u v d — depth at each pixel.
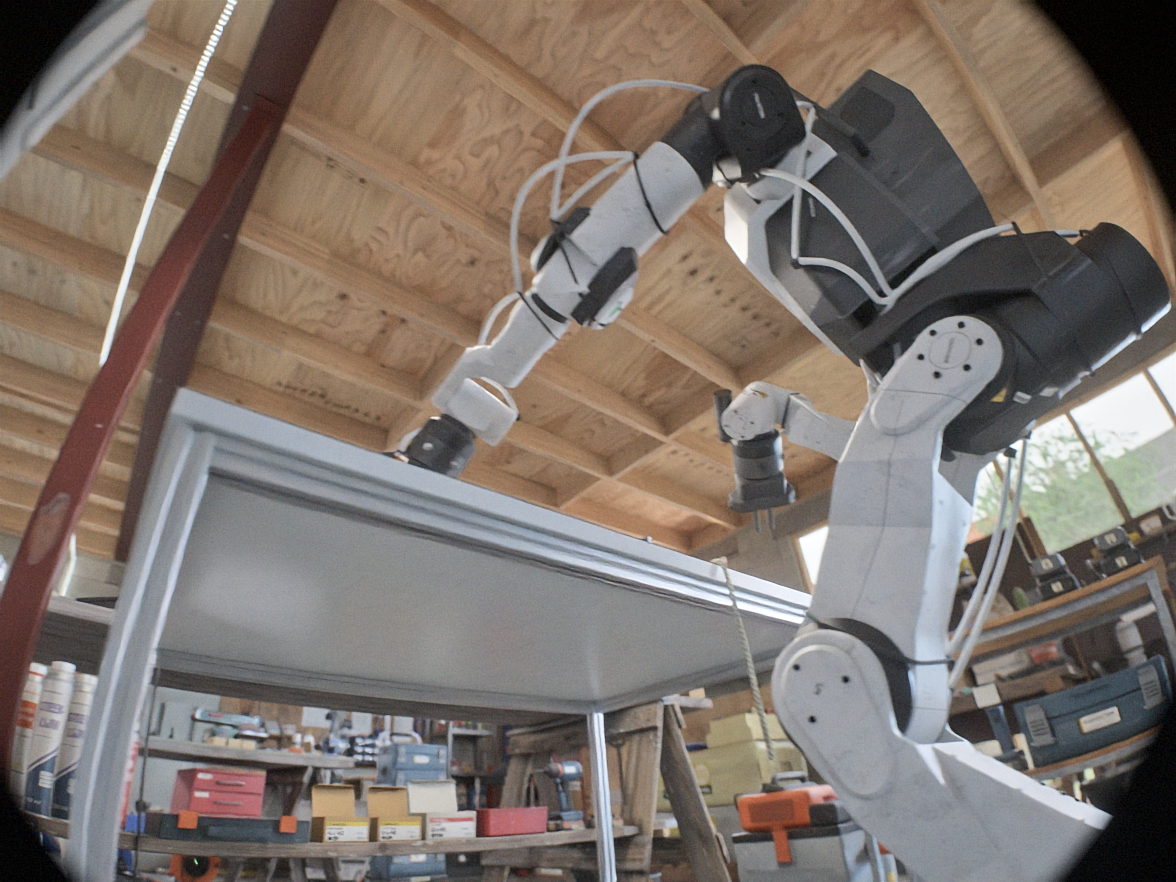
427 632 0.948
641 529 5.256
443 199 2.403
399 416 3.810
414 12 1.722
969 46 1.991
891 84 0.665
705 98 0.669
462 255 2.789
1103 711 1.165
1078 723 1.203
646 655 1.170
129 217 2.421
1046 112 2.201
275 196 2.434
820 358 3.587
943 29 1.785
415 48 1.981
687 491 4.911
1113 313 0.458
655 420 3.900
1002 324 0.514
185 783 2.904
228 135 1.987
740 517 5.297
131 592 0.365
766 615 0.884
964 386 0.506
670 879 3.396
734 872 3.094
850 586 0.563
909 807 0.426
